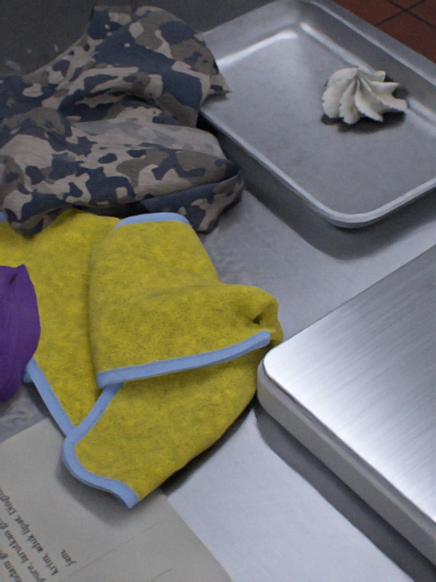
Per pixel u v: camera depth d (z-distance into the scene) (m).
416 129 0.731
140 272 0.606
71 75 0.765
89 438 0.568
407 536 0.525
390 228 0.672
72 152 0.676
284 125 0.737
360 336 0.579
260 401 0.580
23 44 0.806
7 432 0.579
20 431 0.579
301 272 0.650
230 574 0.522
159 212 0.662
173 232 0.647
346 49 0.781
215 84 0.755
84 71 0.737
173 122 0.713
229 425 0.570
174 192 0.674
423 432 0.538
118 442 0.565
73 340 0.605
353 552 0.528
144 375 0.574
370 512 0.543
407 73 0.745
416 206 0.684
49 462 0.565
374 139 0.725
